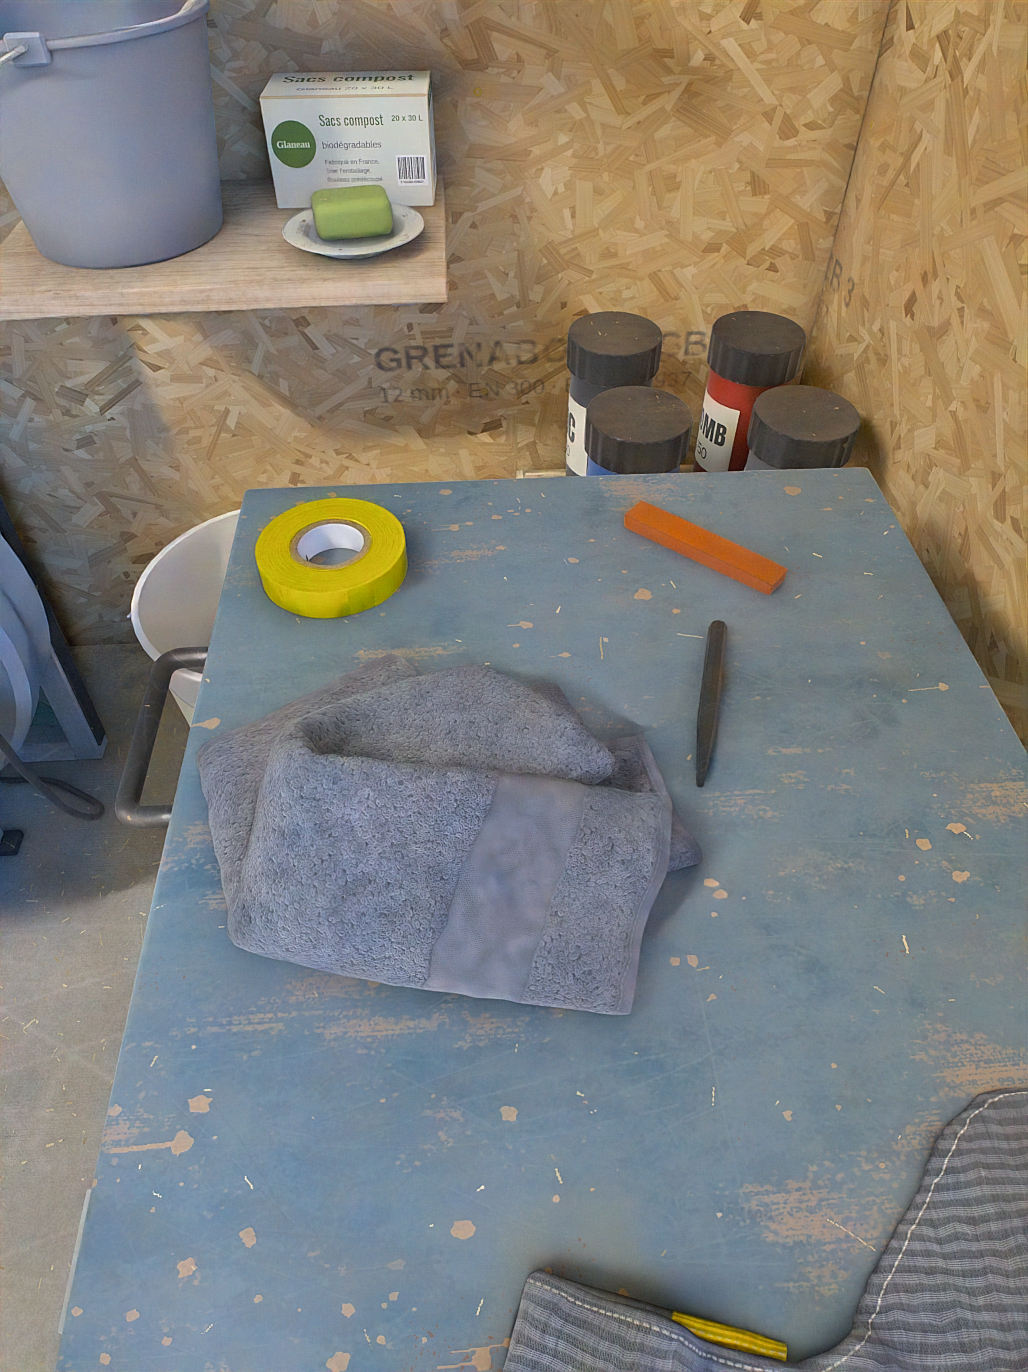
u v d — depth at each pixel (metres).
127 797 0.447
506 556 0.543
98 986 0.952
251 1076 0.339
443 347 0.996
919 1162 0.318
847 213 0.897
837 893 0.392
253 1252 0.299
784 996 0.360
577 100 0.823
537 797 0.365
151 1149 0.321
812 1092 0.335
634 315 0.887
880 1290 0.287
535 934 0.349
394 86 0.749
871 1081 0.338
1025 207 0.612
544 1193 0.312
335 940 0.341
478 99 0.817
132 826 0.441
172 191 0.687
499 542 0.552
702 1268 0.297
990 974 0.366
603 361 0.840
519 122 0.833
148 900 1.022
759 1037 0.349
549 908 0.355
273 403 1.032
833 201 0.904
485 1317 0.287
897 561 0.542
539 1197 0.311
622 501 0.580
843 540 0.555
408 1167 0.318
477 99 0.817
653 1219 0.307
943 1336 0.279
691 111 0.835
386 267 0.713
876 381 0.857
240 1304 0.289
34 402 1.008
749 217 0.912
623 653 0.489
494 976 0.344
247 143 0.830
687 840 0.395
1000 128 0.634
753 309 0.986
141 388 1.006
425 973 0.345
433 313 0.966
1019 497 0.641
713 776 0.434
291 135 0.753
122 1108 0.330
